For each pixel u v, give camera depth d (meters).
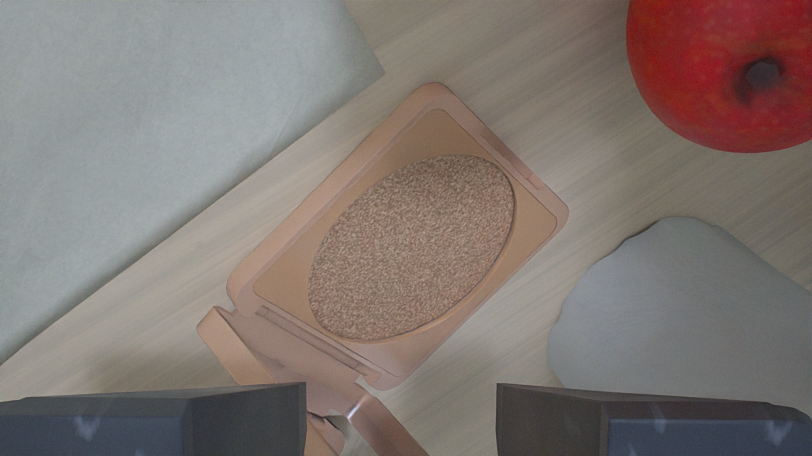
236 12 0.253
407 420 0.379
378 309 0.332
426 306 0.341
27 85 0.229
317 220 0.296
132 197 0.271
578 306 0.377
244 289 0.298
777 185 0.404
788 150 0.394
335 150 0.295
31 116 0.236
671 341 0.351
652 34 0.281
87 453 0.153
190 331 0.308
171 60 0.250
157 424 0.152
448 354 0.369
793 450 0.152
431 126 0.296
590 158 0.346
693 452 0.152
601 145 0.345
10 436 0.153
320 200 0.296
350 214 0.304
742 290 0.356
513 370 0.392
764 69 0.274
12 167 0.242
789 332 0.341
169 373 0.313
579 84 0.324
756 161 0.389
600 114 0.336
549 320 0.385
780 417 0.152
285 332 0.323
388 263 0.322
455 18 0.288
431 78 0.296
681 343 0.349
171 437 0.153
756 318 0.347
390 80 0.290
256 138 0.280
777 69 0.274
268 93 0.273
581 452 0.167
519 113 0.320
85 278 0.279
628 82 0.334
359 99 0.289
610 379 0.363
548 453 0.185
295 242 0.297
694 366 0.344
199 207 0.284
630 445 0.152
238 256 0.300
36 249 0.263
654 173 0.365
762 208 0.408
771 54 0.271
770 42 0.267
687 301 0.356
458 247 0.333
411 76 0.293
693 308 0.354
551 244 0.361
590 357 0.371
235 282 0.299
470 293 0.347
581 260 0.374
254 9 0.255
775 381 0.328
